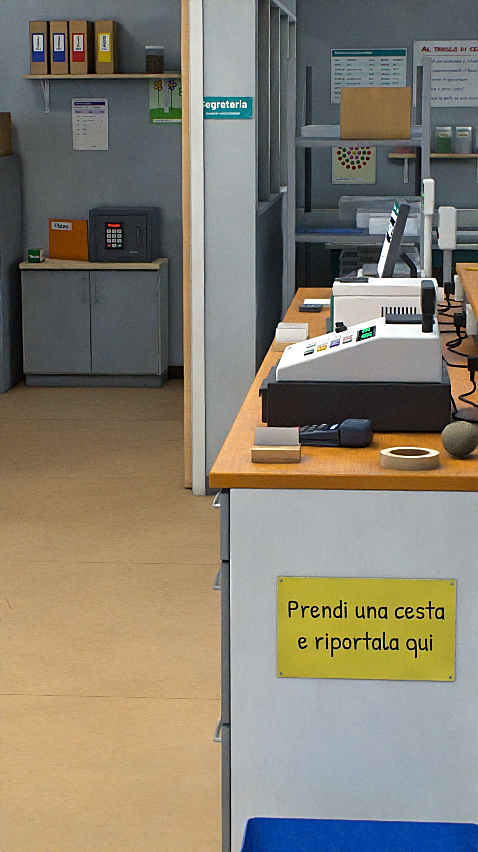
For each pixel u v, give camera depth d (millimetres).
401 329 4001
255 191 7478
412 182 10674
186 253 7645
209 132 7447
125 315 10527
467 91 10553
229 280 7545
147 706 4998
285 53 9794
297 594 3517
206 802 4309
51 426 9366
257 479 3486
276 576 3518
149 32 10647
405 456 3514
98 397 10292
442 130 10608
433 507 3470
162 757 4607
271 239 8561
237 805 3605
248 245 7514
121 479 8034
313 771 3580
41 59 10470
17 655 5465
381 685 3539
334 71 10594
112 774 4491
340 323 4178
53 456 8565
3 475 8128
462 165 10634
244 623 3539
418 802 3574
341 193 10718
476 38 10503
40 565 6535
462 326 5232
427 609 3501
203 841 4081
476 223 10626
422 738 3550
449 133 10608
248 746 3582
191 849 4037
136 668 5336
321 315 6094
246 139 7439
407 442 3798
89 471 8211
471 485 3454
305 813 3596
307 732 3567
